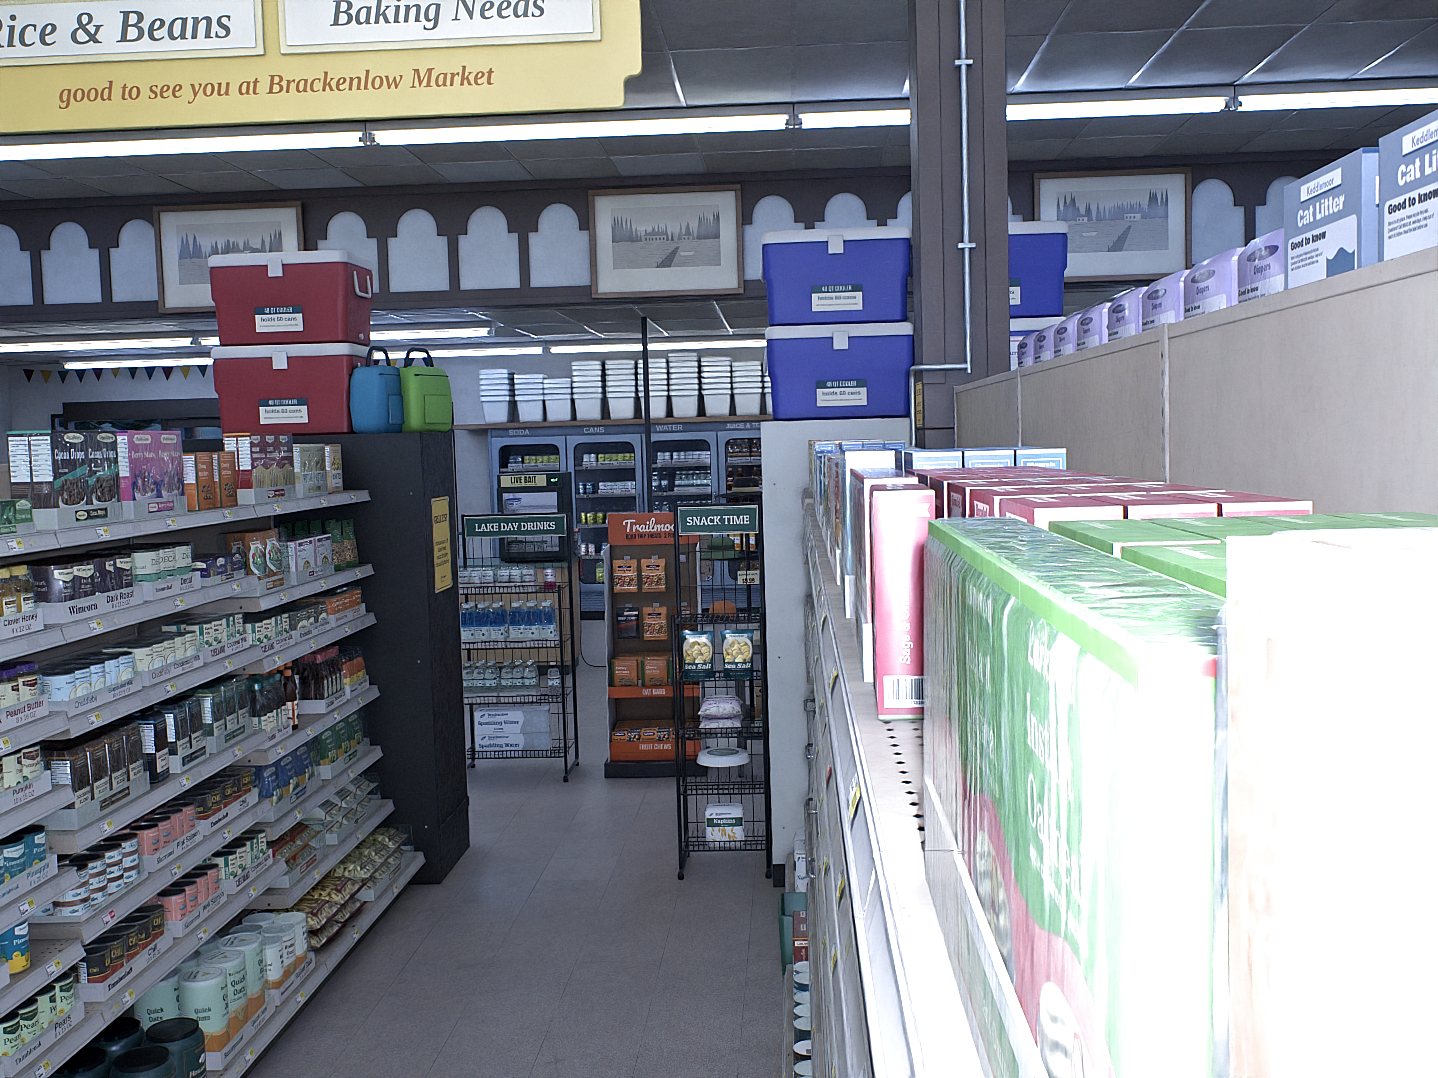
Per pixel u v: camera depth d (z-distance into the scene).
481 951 5.073
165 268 10.018
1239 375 1.579
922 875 0.674
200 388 14.837
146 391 14.866
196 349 13.433
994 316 4.294
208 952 4.043
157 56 2.266
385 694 5.807
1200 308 2.345
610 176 9.853
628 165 9.477
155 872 3.798
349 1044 4.316
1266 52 7.055
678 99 7.673
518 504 11.183
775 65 7.024
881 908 0.665
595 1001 4.591
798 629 5.607
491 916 5.446
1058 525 0.639
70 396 14.908
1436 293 1.093
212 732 4.229
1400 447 1.165
